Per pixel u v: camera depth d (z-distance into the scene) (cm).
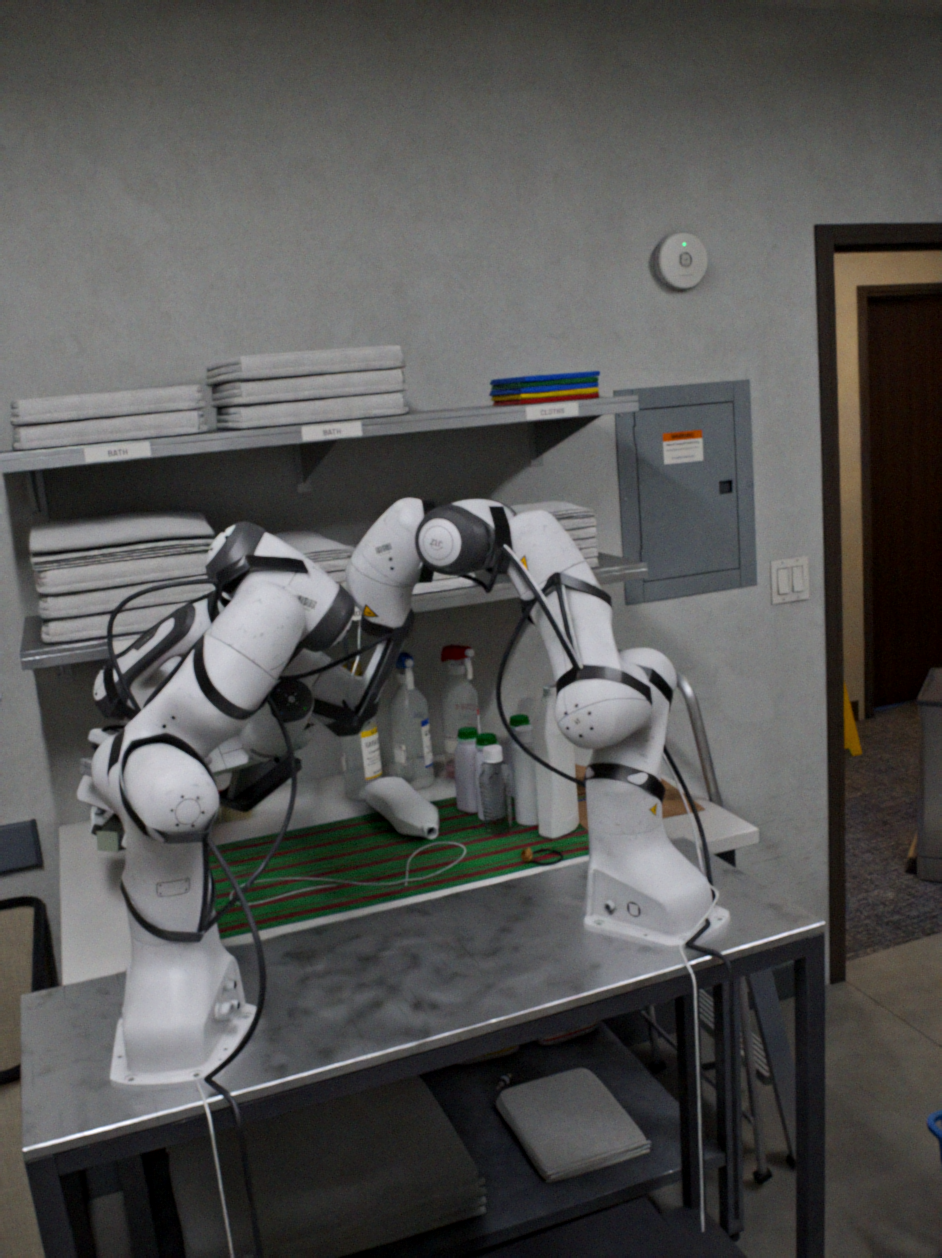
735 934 159.6
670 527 277.9
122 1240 239.2
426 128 242.5
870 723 547.1
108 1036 145.9
